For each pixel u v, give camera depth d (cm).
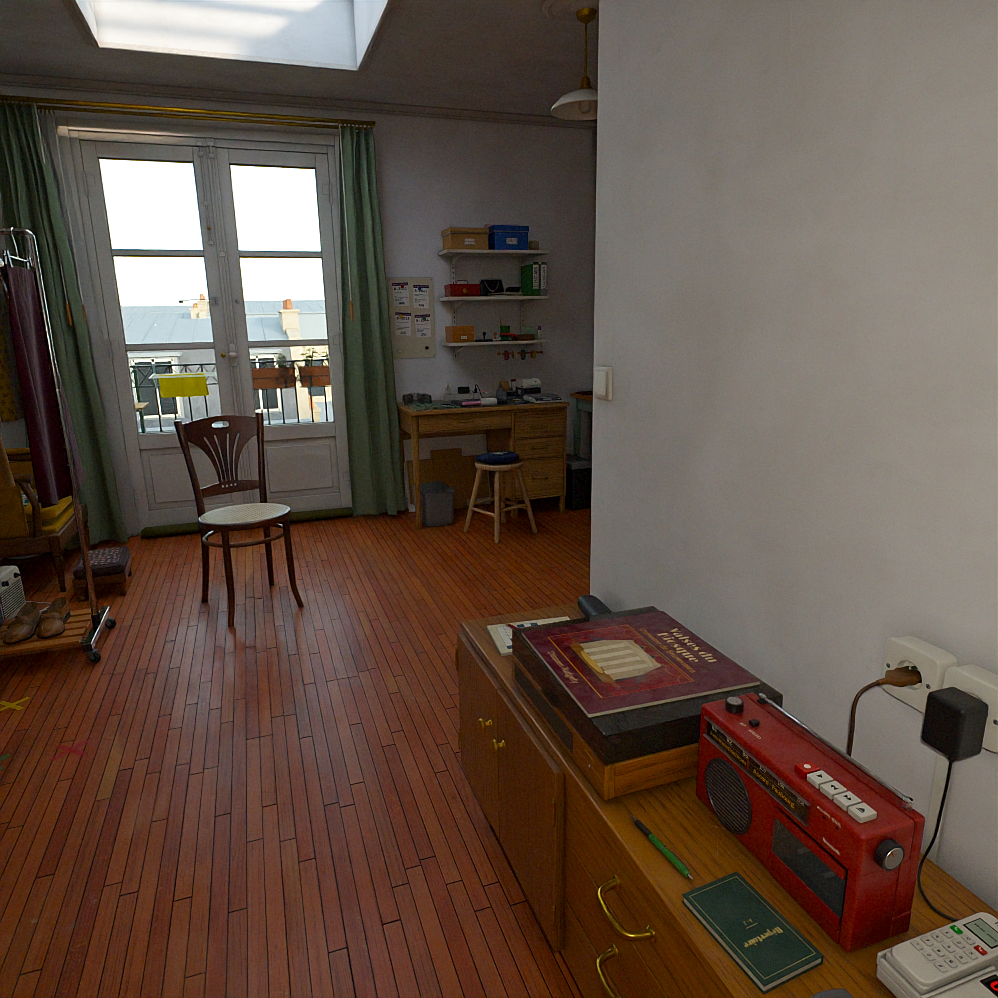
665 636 134.8
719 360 131.4
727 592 136.0
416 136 443.0
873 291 98.0
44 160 363.9
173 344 425.6
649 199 148.2
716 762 102.1
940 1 85.0
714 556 138.9
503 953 145.4
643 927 97.0
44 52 339.6
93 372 393.3
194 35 339.0
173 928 153.0
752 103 116.7
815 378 109.6
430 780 200.7
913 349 93.0
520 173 469.7
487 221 469.7
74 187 389.4
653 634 135.8
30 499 334.3
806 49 104.9
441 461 487.5
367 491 461.4
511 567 372.3
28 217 369.5
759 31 113.6
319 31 355.9
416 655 276.1
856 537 105.0
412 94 413.0
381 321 441.5
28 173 363.5
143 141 396.5
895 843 77.9
